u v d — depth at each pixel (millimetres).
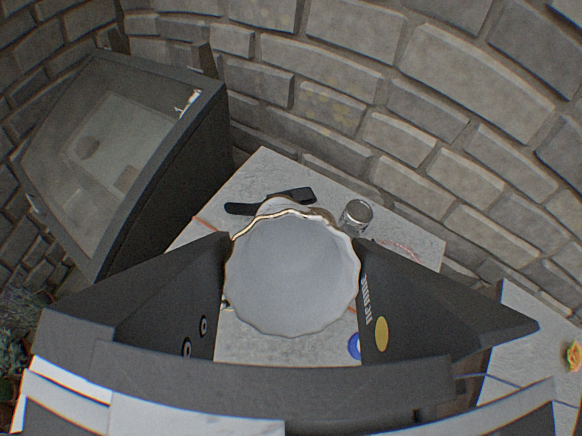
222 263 110
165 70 620
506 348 429
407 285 68
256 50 707
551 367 396
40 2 409
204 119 601
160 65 629
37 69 581
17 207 738
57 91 713
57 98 657
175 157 579
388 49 521
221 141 719
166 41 824
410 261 88
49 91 674
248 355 398
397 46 506
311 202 570
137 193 522
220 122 666
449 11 379
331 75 648
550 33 272
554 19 249
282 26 587
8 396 584
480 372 420
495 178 606
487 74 431
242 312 115
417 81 551
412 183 780
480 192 646
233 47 715
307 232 174
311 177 611
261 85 780
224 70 825
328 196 587
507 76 406
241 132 1007
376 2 453
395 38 492
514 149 519
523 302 493
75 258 492
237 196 560
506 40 353
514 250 706
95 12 657
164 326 53
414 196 814
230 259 111
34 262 913
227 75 816
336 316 115
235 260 119
